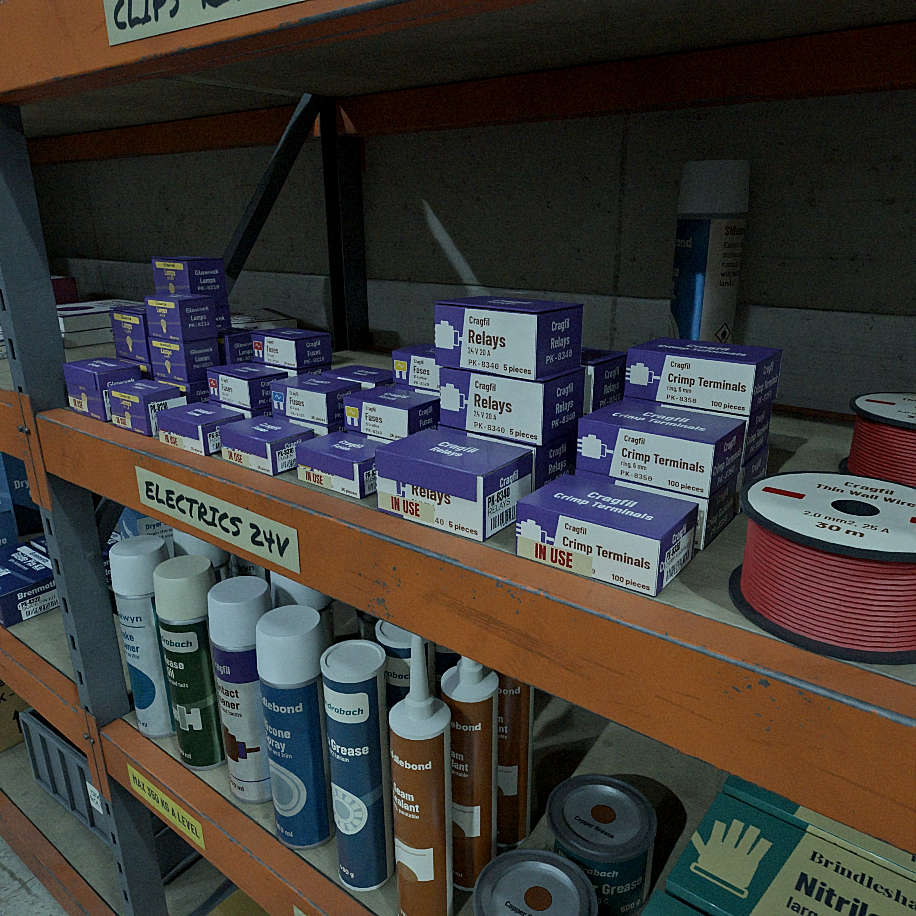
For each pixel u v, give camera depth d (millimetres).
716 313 718
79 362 763
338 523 498
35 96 647
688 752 371
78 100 1002
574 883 602
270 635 655
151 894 1015
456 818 658
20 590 1124
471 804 648
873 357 718
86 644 867
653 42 675
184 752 830
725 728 354
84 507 833
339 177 1029
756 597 377
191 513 615
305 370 705
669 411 490
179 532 867
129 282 1527
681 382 500
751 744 347
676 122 774
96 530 850
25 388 761
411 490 487
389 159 1023
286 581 768
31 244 737
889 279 693
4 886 1357
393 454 486
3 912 1307
